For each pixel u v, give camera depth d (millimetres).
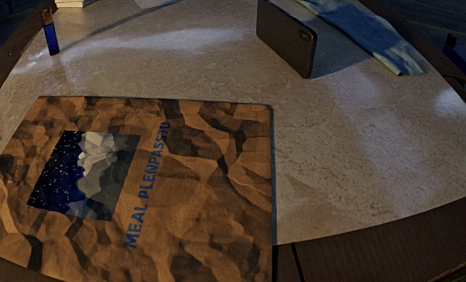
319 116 362
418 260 225
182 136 334
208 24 543
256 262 234
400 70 435
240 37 505
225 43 488
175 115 358
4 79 434
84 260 228
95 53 472
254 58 455
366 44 496
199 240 248
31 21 625
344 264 231
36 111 365
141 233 250
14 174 288
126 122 349
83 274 219
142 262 232
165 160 309
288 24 409
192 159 311
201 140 330
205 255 238
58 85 408
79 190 279
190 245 244
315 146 327
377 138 337
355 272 225
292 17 398
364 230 254
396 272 220
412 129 350
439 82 442
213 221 261
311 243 247
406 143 332
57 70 439
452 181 288
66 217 257
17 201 264
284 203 276
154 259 234
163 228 255
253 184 289
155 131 339
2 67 466
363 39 516
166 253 238
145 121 350
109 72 428
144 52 468
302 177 297
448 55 1044
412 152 321
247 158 312
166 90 395
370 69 449
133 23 553
